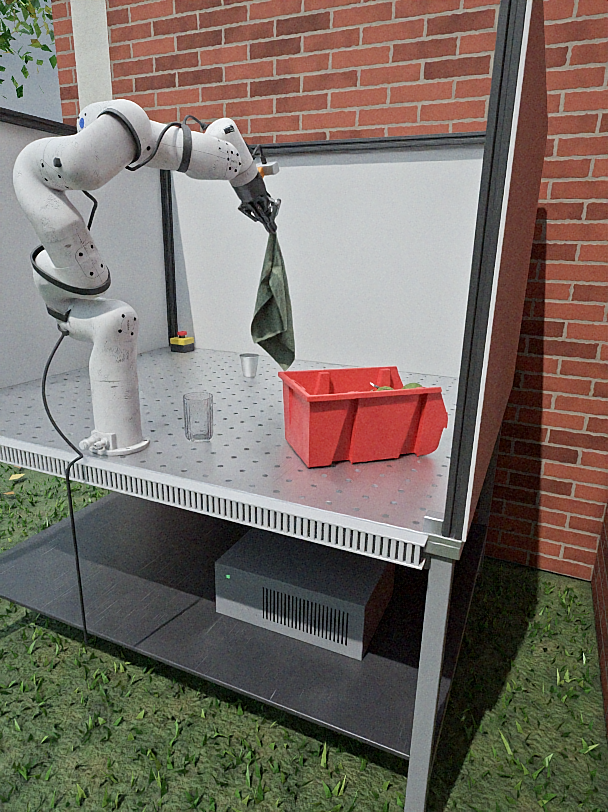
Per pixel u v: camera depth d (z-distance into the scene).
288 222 1.940
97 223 1.826
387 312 1.875
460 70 1.721
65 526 1.806
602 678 1.494
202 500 0.972
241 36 1.985
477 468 0.827
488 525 2.069
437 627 0.881
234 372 1.841
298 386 1.064
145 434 1.203
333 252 1.900
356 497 0.948
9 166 1.509
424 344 1.850
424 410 1.099
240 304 2.108
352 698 1.147
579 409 1.829
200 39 2.054
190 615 1.390
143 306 2.092
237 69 2.023
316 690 1.165
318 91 1.921
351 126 1.904
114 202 1.883
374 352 1.932
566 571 1.989
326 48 1.873
